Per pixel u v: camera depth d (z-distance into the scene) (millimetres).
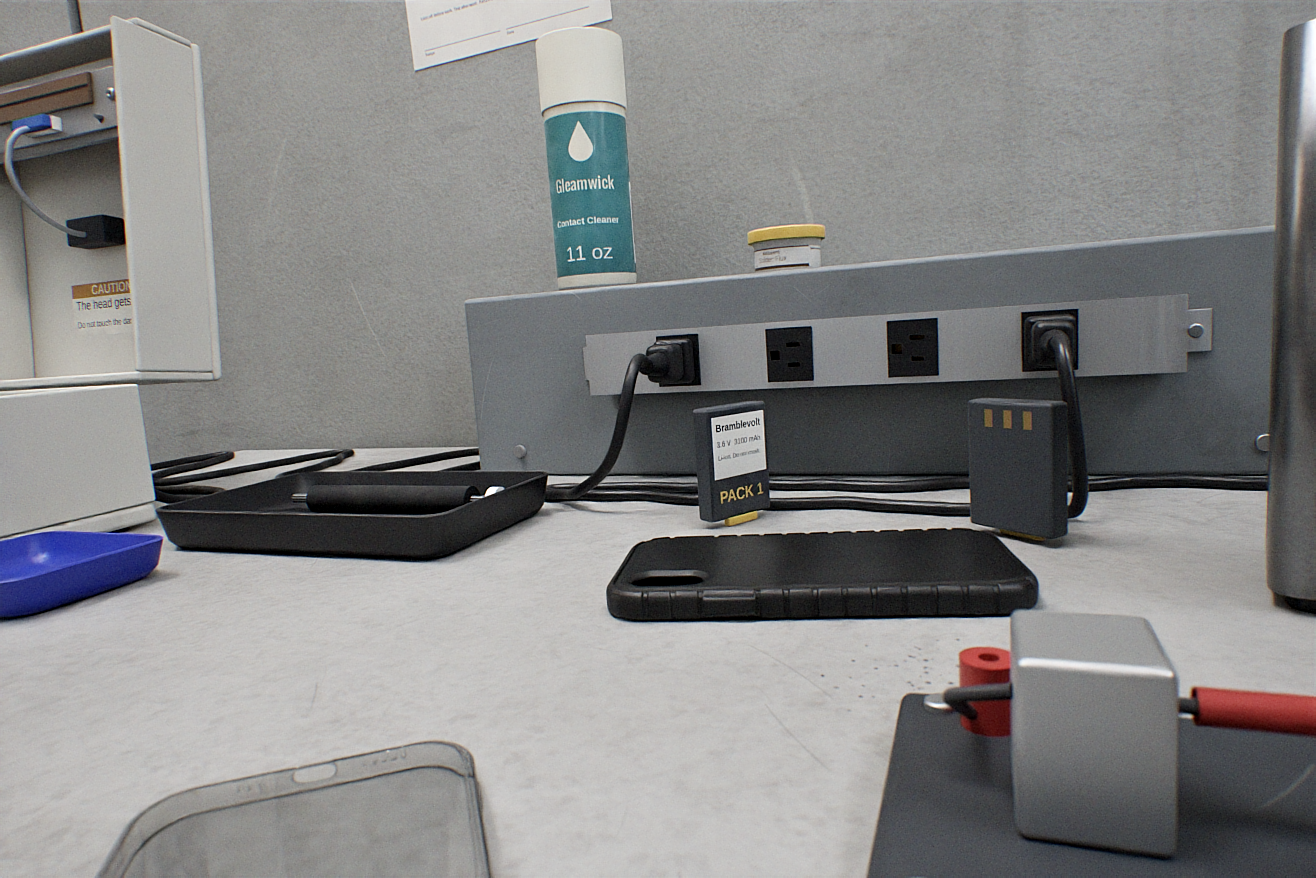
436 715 240
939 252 671
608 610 321
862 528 417
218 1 891
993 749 179
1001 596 284
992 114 642
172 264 565
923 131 661
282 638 315
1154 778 138
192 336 578
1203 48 588
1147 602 290
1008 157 642
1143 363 454
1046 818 145
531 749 217
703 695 241
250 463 836
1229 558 331
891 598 289
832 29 674
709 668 260
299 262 905
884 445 543
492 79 789
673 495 503
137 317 541
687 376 536
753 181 715
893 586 291
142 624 343
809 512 459
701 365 546
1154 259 473
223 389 973
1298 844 142
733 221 727
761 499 452
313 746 227
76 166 632
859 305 535
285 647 305
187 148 577
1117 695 138
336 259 886
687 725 224
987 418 378
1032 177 639
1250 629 261
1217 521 385
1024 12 624
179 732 241
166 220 561
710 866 165
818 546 347
